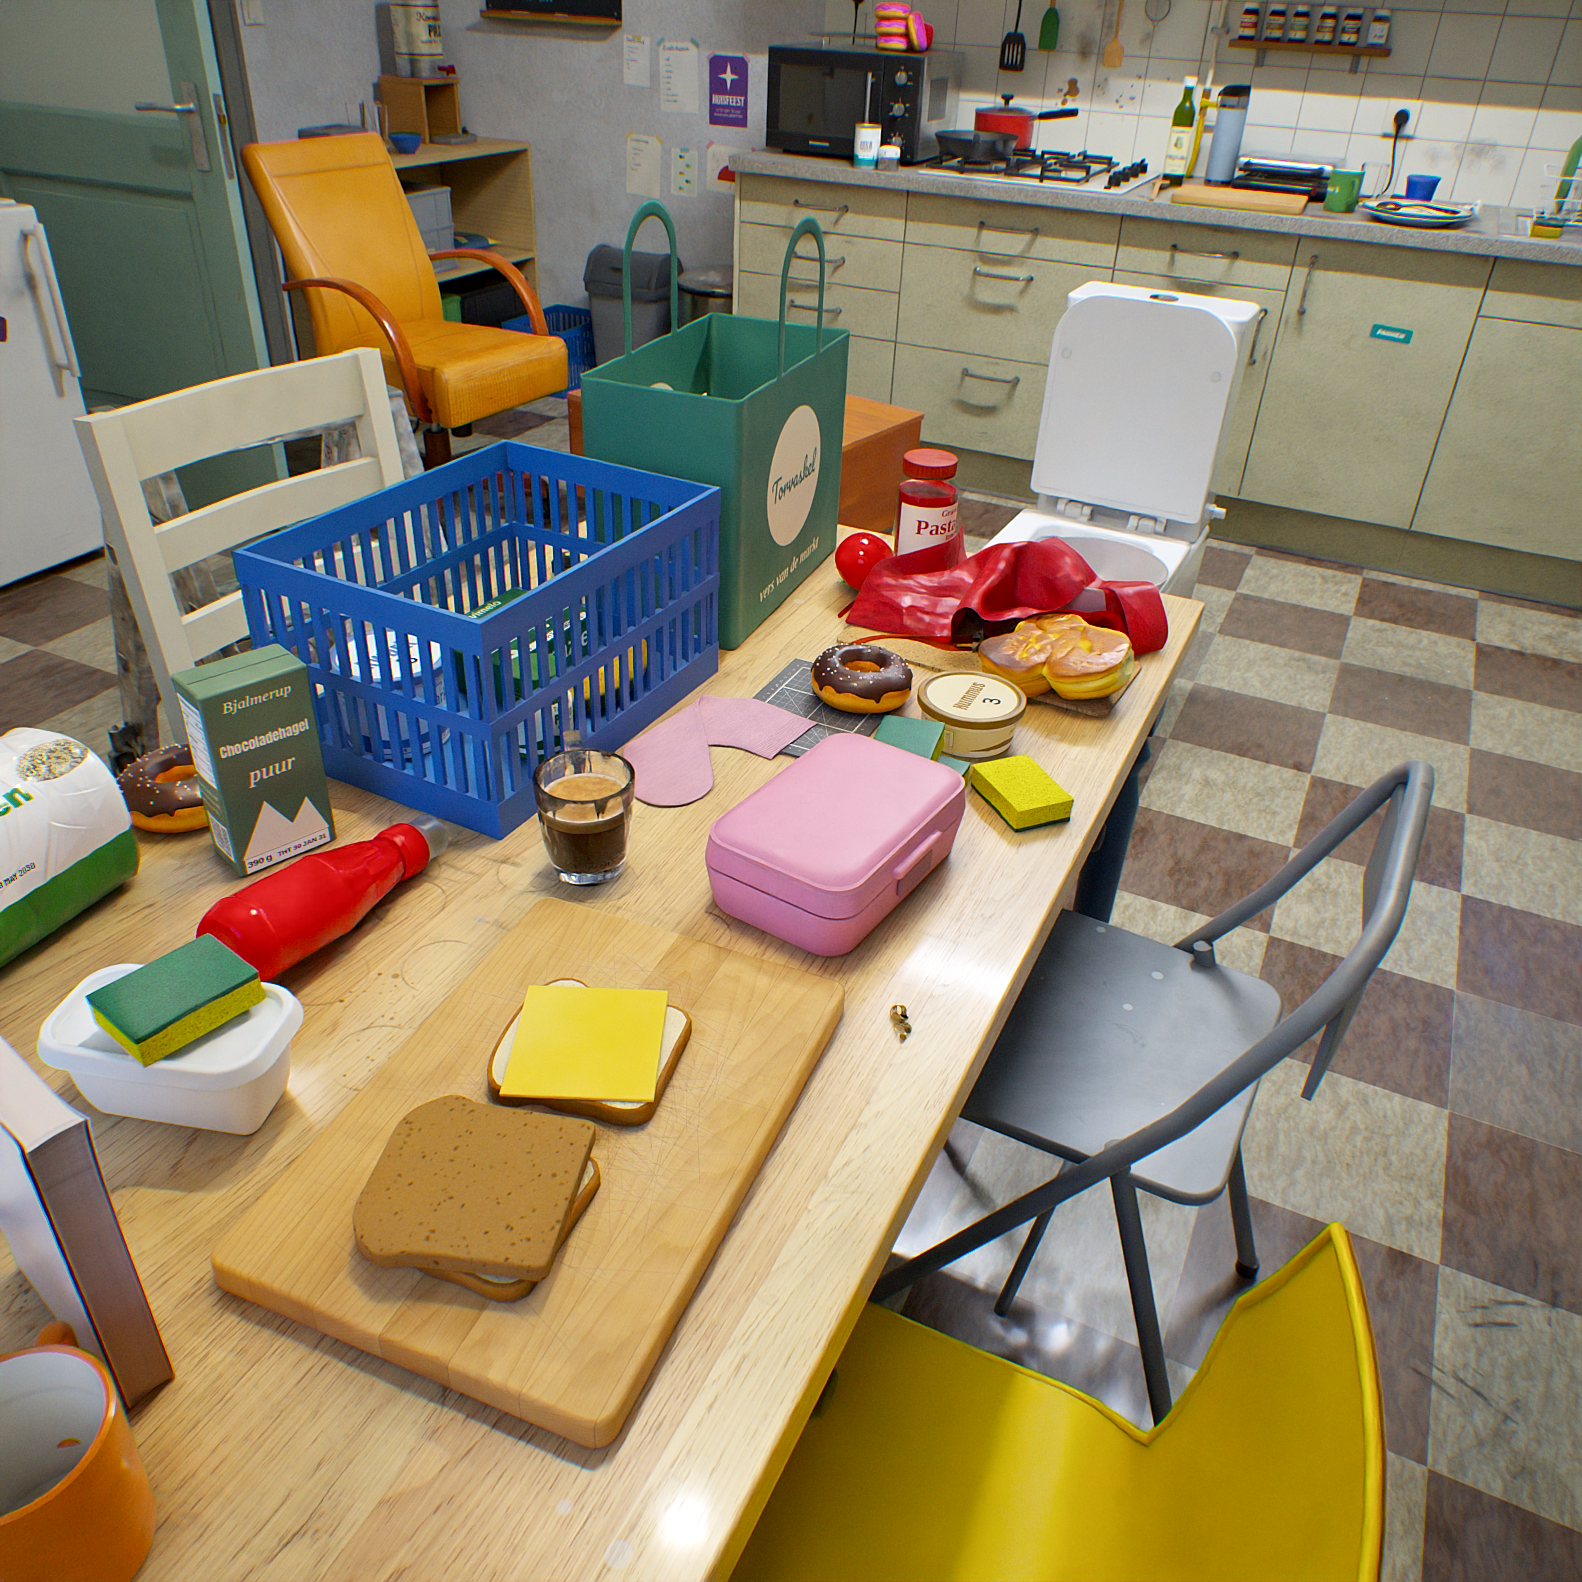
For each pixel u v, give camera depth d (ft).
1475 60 11.201
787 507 4.719
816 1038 2.828
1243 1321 2.747
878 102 12.131
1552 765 9.066
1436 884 7.797
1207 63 12.078
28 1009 2.906
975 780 3.817
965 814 3.732
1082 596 4.673
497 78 15.312
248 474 11.474
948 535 4.999
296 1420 2.124
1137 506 8.685
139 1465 1.903
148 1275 2.343
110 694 9.096
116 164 10.407
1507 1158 5.980
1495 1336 5.183
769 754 3.948
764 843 3.146
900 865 3.203
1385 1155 5.966
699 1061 2.753
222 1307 2.294
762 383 5.156
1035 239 11.728
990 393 12.588
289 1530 1.977
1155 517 8.795
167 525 4.852
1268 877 7.789
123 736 7.921
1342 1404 2.186
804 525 4.944
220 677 3.131
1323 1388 2.275
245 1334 2.251
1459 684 10.073
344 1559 1.945
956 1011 3.024
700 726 4.050
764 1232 2.476
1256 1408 2.561
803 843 3.153
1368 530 11.863
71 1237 1.910
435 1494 2.032
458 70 15.483
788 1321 2.316
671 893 3.361
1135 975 4.690
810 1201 2.542
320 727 3.680
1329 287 10.879
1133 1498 2.952
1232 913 4.675
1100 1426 3.137
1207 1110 3.554
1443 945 7.301
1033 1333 5.110
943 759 3.837
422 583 4.195
